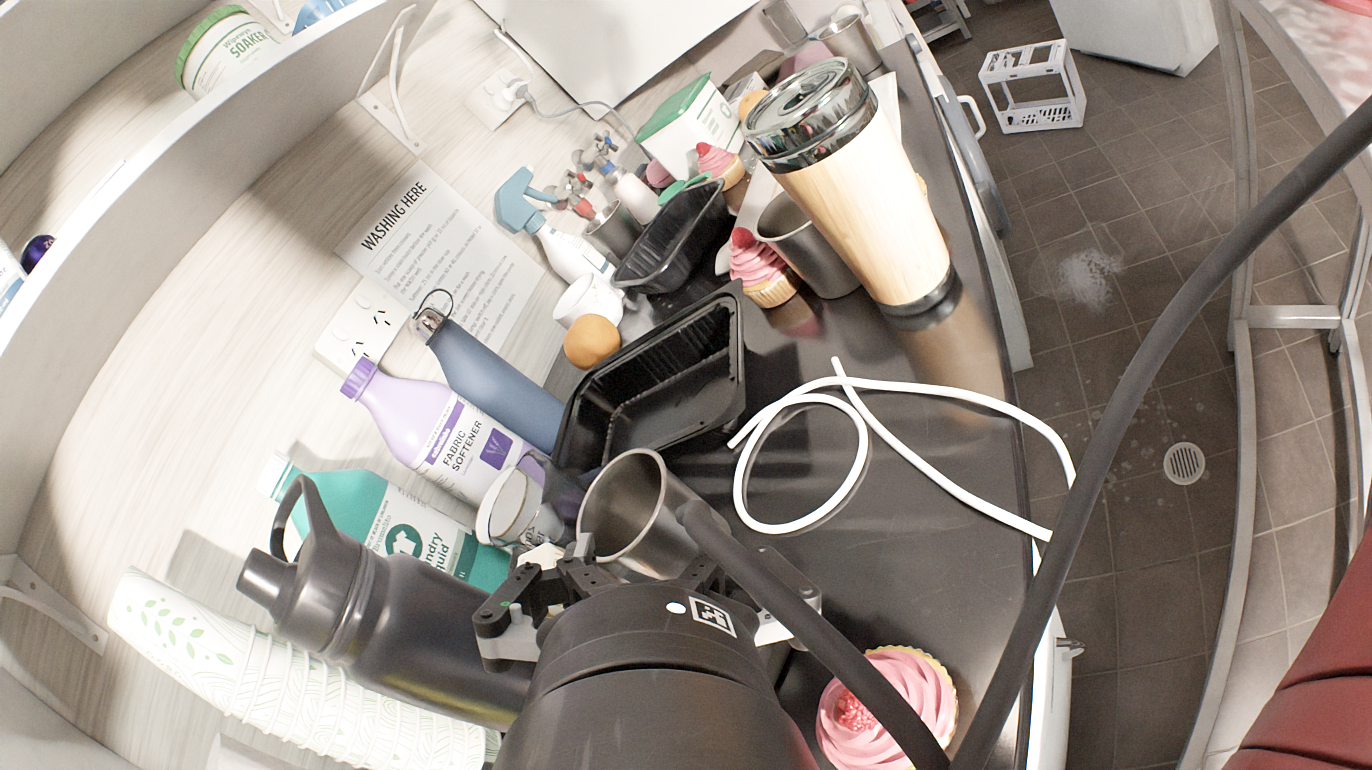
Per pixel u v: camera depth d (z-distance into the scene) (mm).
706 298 471
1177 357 868
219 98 268
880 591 250
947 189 408
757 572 66
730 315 439
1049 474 979
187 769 223
